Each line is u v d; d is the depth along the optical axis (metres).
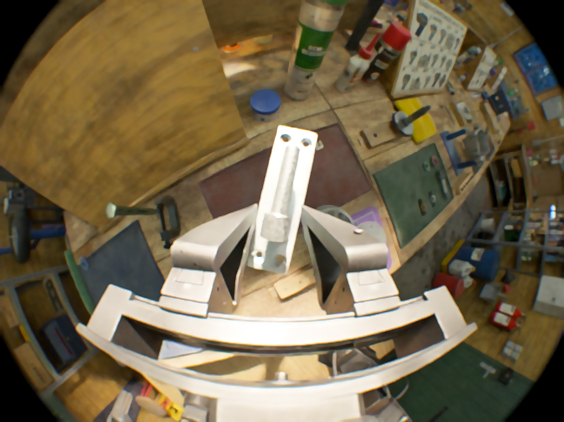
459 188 0.378
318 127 0.352
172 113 0.207
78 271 0.278
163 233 0.252
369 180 0.362
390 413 0.093
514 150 1.072
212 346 0.053
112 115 0.148
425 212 0.371
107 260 0.286
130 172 0.238
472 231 1.394
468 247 1.272
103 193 0.227
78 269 0.262
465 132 0.318
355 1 0.208
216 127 0.270
